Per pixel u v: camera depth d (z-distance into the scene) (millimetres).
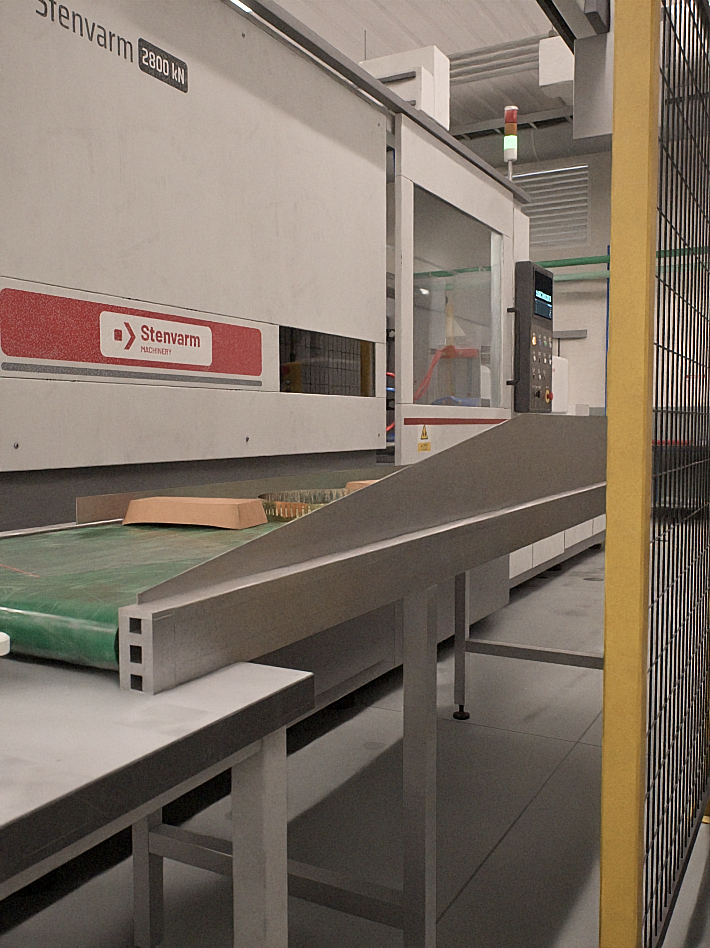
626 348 1125
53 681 814
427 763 1319
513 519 1648
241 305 2301
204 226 2156
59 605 844
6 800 557
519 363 4057
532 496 1866
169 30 2023
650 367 1135
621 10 1104
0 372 1638
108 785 600
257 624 910
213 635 845
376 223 2966
